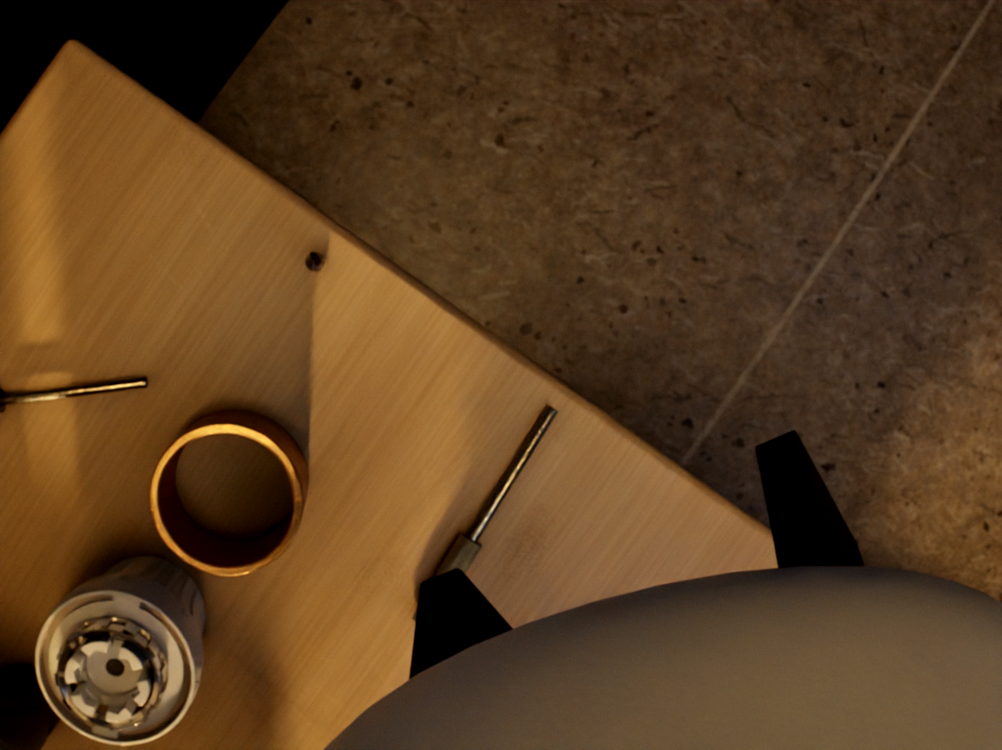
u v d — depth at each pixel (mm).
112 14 702
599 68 1161
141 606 352
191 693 349
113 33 731
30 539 406
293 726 423
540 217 1164
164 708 351
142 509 410
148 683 336
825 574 84
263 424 394
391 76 1136
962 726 69
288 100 1125
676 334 1190
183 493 412
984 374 1238
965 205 1221
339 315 415
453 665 89
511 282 1165
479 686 84
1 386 401
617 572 434
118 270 403
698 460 1202
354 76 1132
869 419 1223
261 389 413
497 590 429
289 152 1129
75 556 408
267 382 413
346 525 420
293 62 1123
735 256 1192
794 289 1202
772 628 78
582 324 1177
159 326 407
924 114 1208
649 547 435
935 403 1232
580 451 429
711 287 1191
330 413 417
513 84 1152
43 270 400
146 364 407
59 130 397
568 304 1174
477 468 424
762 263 1196
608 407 1186
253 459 414
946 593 82
